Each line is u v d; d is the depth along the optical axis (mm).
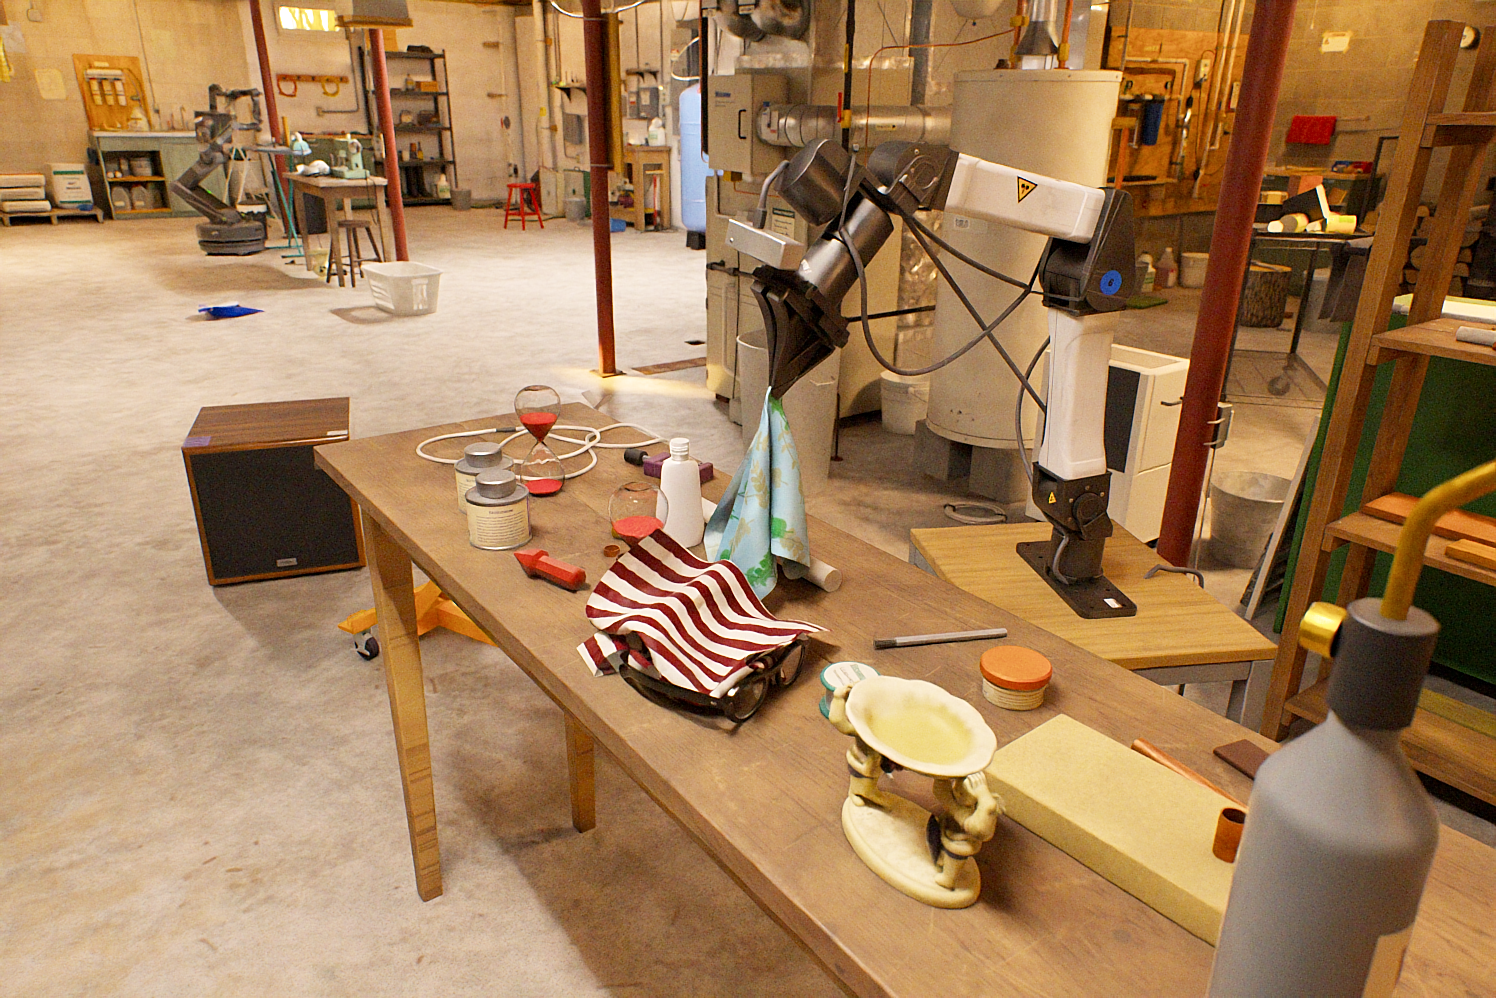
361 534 3114
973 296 3581
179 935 1807
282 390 5043
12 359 5513
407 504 1379
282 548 3050
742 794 815
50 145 11018
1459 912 713
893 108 4021
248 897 1890
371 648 2639
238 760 2270
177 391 4997
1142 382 3071
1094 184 3444
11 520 3501
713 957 1766
